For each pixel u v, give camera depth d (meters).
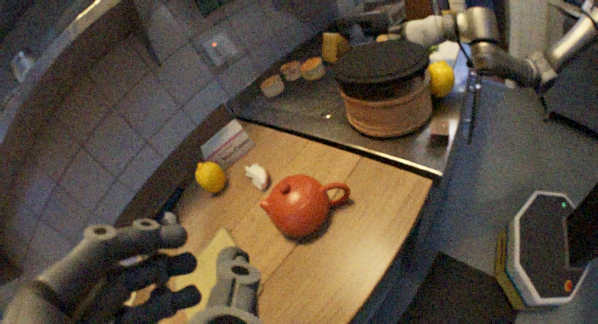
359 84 0.281
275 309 0.233
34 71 0.125
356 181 0.312
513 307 0.413
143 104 0.482
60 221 0.354
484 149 1.012
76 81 0.304
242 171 0.462
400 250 0.231
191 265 0.107
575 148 0.494
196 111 0.601
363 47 0.353
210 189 0.417
